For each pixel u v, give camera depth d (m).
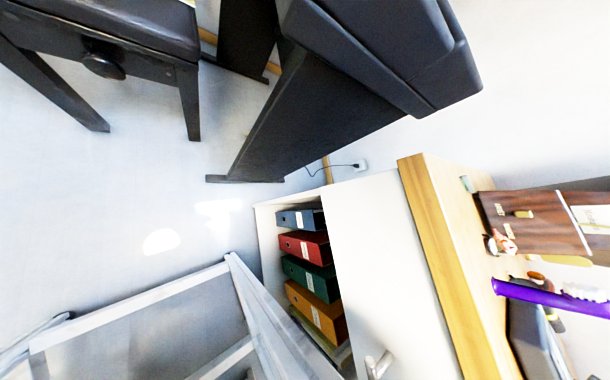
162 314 0.501
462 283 0.123
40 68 0.310
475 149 0.502
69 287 0.420
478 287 0.128
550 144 0.394
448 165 0.185
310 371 0.155
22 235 0.401
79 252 0.443
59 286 0.412
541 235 0.172
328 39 0.136
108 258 0.469
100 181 0.501
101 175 0.505
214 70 0.831
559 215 0.166
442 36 0.144
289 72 0.180
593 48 0.347
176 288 0.440
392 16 0.124
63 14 0.229
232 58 0.823
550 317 0.190
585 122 0.357
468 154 0.515
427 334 0.151
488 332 0.114
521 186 0.432
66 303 0.411
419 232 0.147
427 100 0.242
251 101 0.913
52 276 0.410
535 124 0.410
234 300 0.616
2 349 0.294
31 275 0.394
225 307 0.595
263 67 0.894
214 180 0.669
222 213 0.673
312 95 0.213
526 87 0.419
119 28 0.254
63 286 0.415
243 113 0.861
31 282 0.392
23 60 0.288
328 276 0.456
